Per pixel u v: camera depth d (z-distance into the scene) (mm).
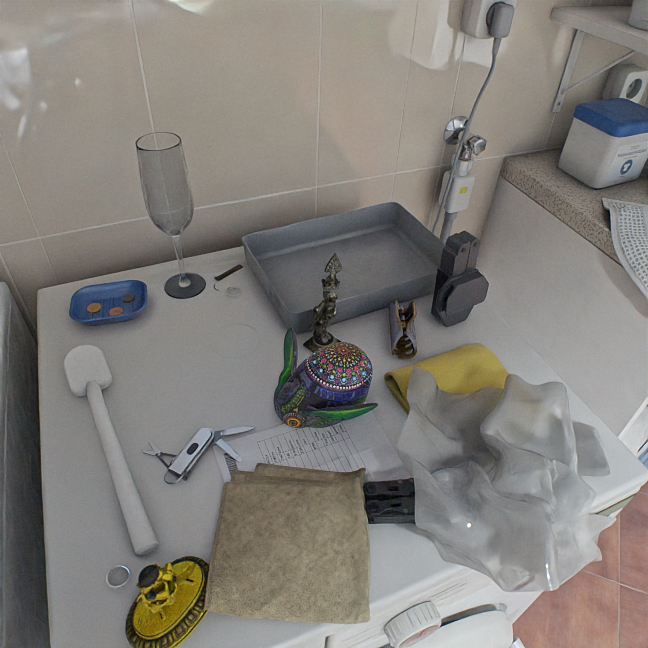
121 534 469
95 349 581
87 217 763
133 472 516
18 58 599
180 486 507
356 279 755
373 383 613
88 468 517
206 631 412
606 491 517
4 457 553
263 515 478
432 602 492
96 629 409
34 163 684
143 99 688
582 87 977
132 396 587
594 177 918
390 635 473
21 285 790
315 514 481
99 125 687
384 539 475
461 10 781
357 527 467
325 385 524
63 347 639
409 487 489
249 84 731
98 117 680
